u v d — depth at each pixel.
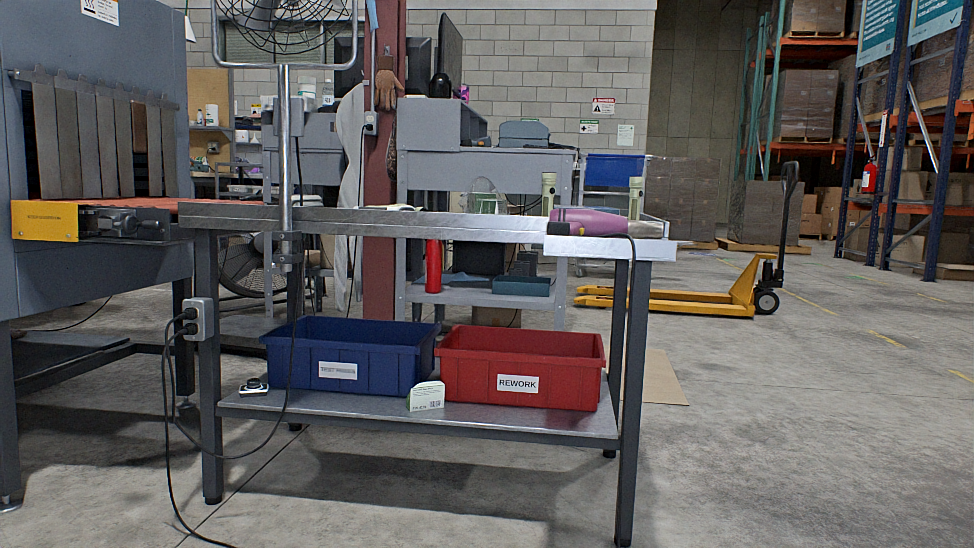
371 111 2.848
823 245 11.441
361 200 3.240
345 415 1.600
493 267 3.421
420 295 2.749
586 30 8.397
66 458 1.925
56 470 1.846
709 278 6.487
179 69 2.203
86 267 1.823
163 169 2.175
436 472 1.921
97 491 1.734
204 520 1.613
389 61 2.825
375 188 2.941
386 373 1.717
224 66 1.452
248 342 3.028
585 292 5.129
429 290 2.795
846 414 2.568
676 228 9.751
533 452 2.091
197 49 9.093
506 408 1.671
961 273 7.032
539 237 1.456
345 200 3.152
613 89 8.457
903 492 1.902
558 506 1.744
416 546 1.527
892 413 2.600
